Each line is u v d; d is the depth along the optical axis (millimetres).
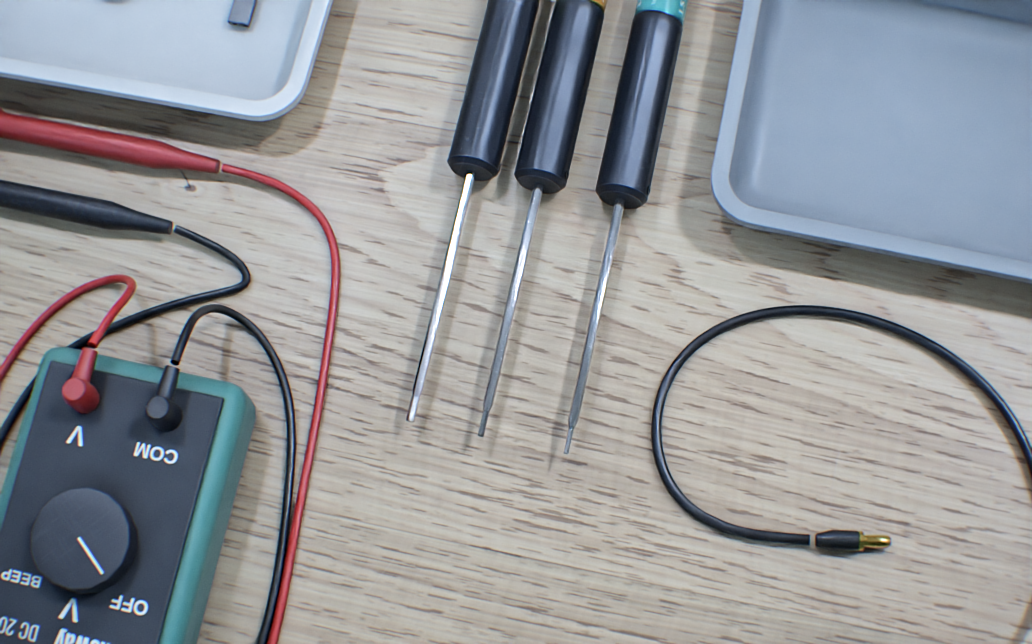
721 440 502
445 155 535
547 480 501
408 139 538
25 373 519
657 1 530
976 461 496
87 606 466
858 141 528
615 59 543
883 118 530
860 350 509
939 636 481
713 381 508
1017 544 488
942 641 480
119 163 540
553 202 529
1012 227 517
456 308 519
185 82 545
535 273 521
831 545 485
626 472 500
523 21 533
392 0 554
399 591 492
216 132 542
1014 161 524
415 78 545
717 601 487
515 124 538
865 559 489
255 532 500
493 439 505
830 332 511
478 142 517
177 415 477
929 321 511
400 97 543
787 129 530
